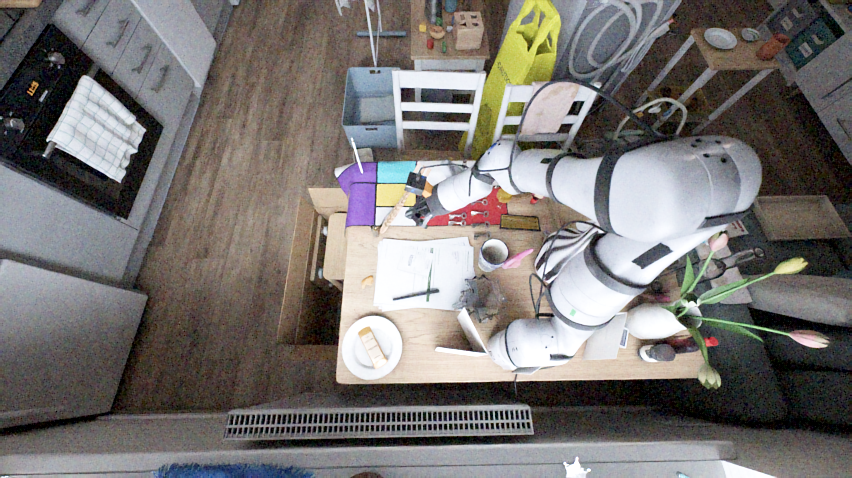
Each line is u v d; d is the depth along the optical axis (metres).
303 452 0.682
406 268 0.973
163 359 1.559
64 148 1.250
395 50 2.452
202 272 1.736
